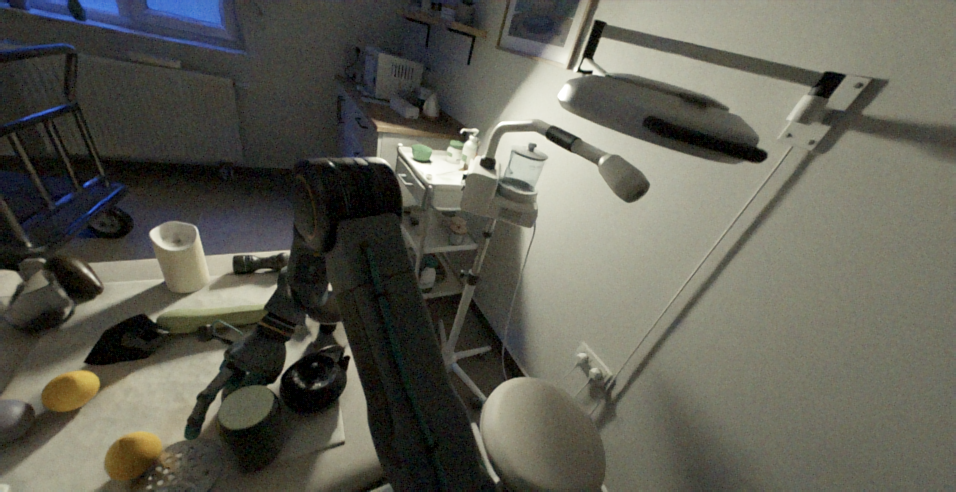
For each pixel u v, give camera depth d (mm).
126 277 742
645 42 719
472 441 342
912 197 575
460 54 1865
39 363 555
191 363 616
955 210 539
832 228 661
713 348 864
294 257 465
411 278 349
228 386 519
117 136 2082
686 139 264
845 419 666
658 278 977
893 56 580
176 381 584
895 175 589
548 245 1370
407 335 330
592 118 337
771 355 761
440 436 318
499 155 1618
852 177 633
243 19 2117
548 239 1367
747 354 801
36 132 2002
